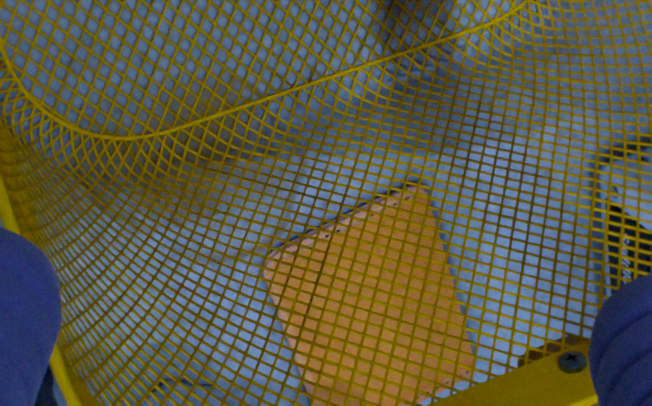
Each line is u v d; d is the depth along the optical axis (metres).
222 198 0.513
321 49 0.501
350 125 0.520
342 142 0.522
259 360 0.403
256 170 0.513
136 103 0.482
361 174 0.532
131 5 0.466
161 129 0.490
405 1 0.505
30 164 0.451
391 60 0.513
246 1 0.481
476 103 0.501
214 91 0.491
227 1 0.479
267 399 0.564
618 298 0.142
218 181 0.481
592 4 0.517
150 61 0.477
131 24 0.469
